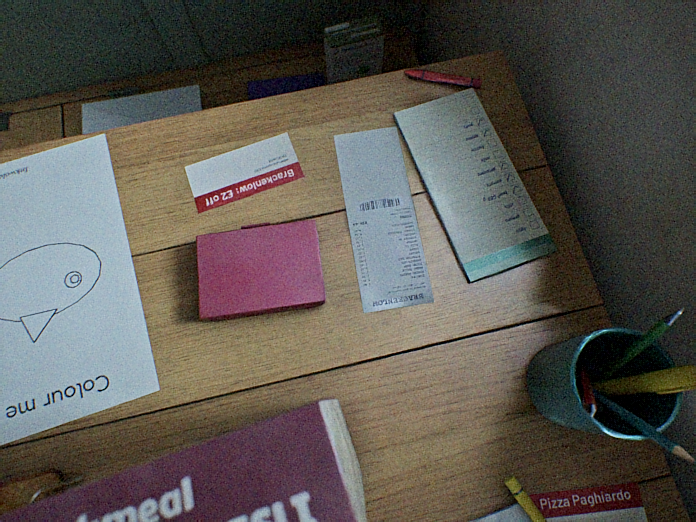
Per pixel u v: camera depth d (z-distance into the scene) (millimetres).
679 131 366
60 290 460
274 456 195
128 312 453
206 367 438
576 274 461
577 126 497
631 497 401
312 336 445
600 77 443
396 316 450
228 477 193
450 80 518
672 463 466
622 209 455
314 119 515
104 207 486
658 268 423
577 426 366
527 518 393
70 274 465
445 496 403
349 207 483
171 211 484
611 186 463
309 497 190
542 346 440
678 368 324
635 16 384
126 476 193
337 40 716
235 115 518
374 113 517
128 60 837
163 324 450
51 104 862
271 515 188
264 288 433
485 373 433
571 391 337
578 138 500
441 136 501
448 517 398
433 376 433
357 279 461
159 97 858
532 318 448
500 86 526
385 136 507
